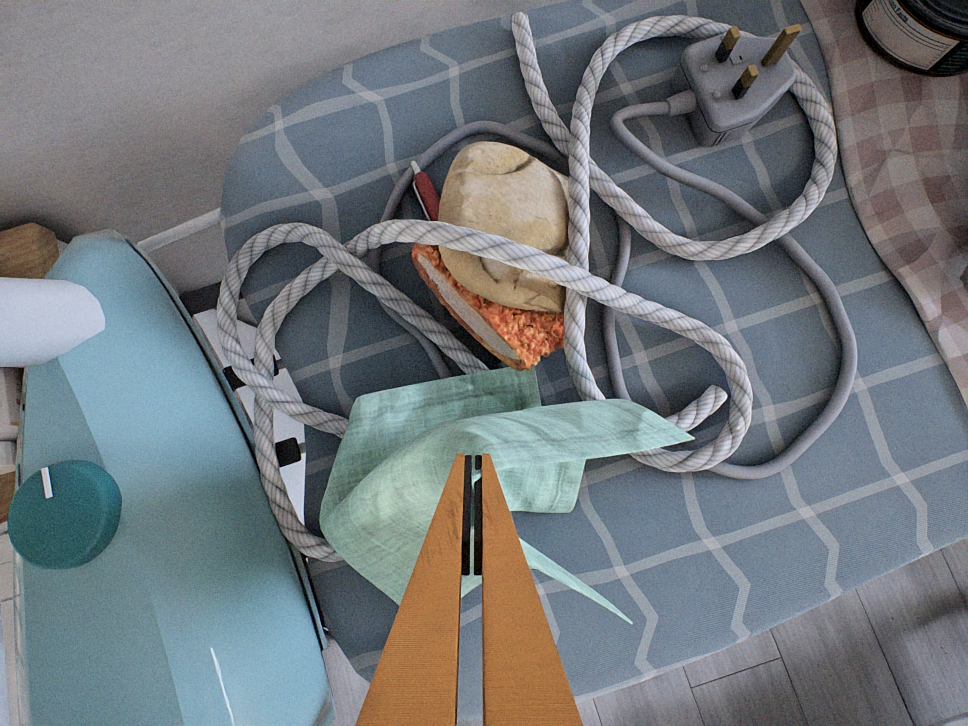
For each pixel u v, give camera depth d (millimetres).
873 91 286
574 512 259
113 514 200
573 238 242
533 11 305
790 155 283
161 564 203
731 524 255
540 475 244
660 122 290
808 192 266
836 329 268
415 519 205
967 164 278
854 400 262
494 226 228
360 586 258
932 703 1001
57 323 206
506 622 99
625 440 190
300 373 278
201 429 243
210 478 232
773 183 281
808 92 278
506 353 244
